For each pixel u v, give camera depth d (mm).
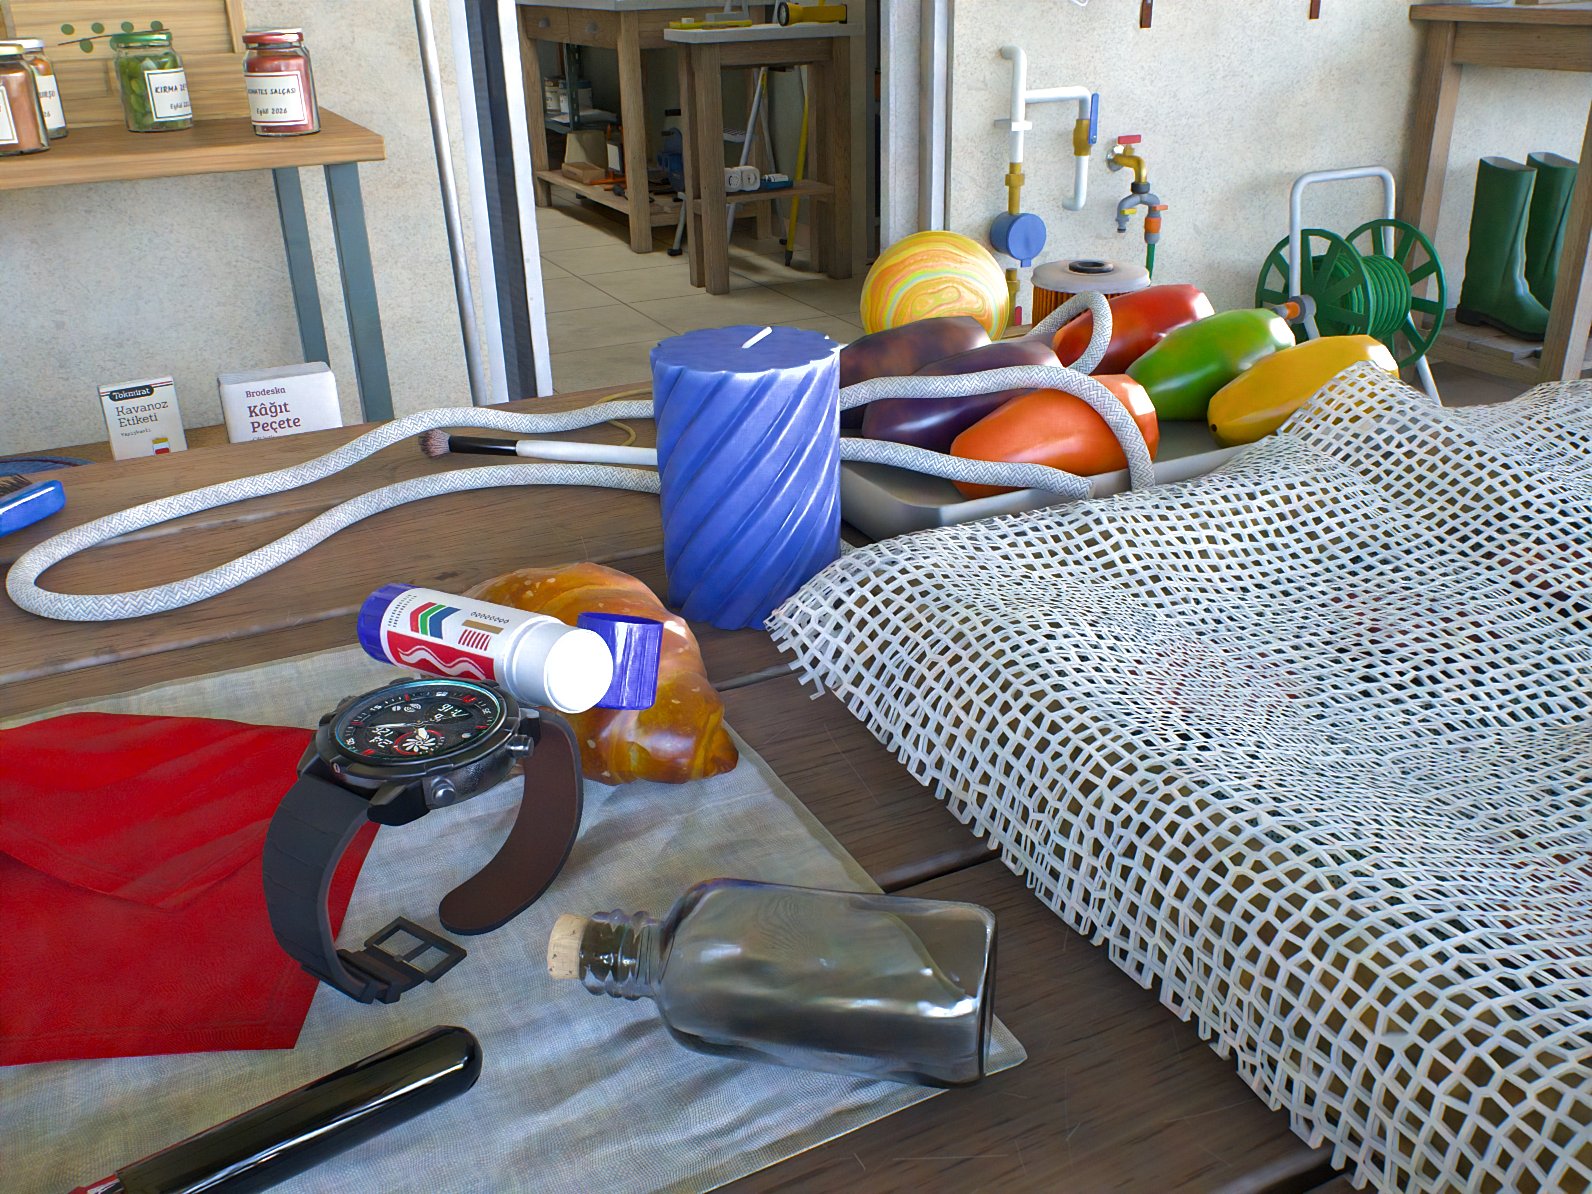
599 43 5105
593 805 422
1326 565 497
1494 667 472
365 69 2247
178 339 2268
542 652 368
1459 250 3491
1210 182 3074
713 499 518
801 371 500
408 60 2270
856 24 4339
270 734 440
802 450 514
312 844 321
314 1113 289
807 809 421
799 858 398
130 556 616
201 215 2218
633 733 418
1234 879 312
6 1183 297
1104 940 364
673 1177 295
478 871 395
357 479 701
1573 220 2926
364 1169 299
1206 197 3084
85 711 485
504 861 391
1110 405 607
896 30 2750
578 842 407
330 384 2018
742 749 453
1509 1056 261
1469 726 437
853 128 4763
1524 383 3418
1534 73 3387
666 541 543
